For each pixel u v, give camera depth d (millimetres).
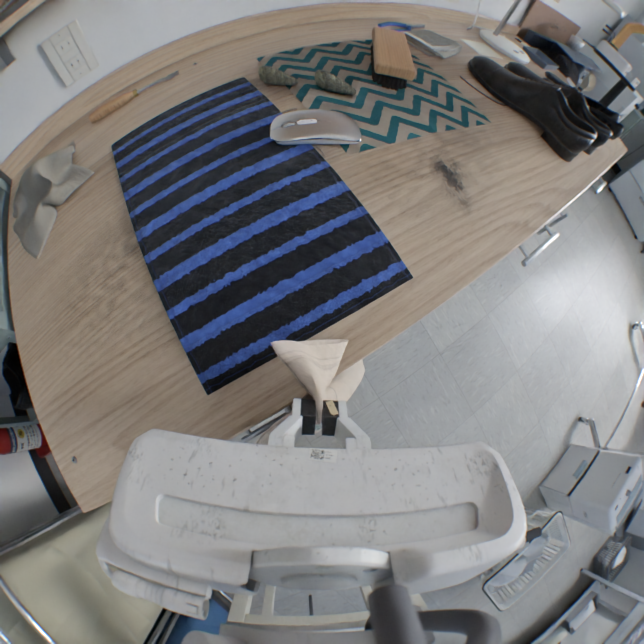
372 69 348
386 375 1095
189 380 256
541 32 507
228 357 259
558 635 534
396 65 298
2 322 236
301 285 275
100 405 242
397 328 279
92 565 403
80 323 256
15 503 538
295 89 331
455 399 1094
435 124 336
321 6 350
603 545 932
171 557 74
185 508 98
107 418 241
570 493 866
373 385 1085
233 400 256
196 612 63
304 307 271
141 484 101
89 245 273
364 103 333
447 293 289
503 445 1069
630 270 1363
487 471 118
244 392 258
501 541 77
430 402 1086
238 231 281
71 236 273
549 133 345
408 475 121
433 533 94
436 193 312
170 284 267
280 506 104
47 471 851
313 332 268
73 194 284
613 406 1143
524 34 531
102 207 282
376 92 342
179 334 259
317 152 305
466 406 1092
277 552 79
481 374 1121
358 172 309
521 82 316
